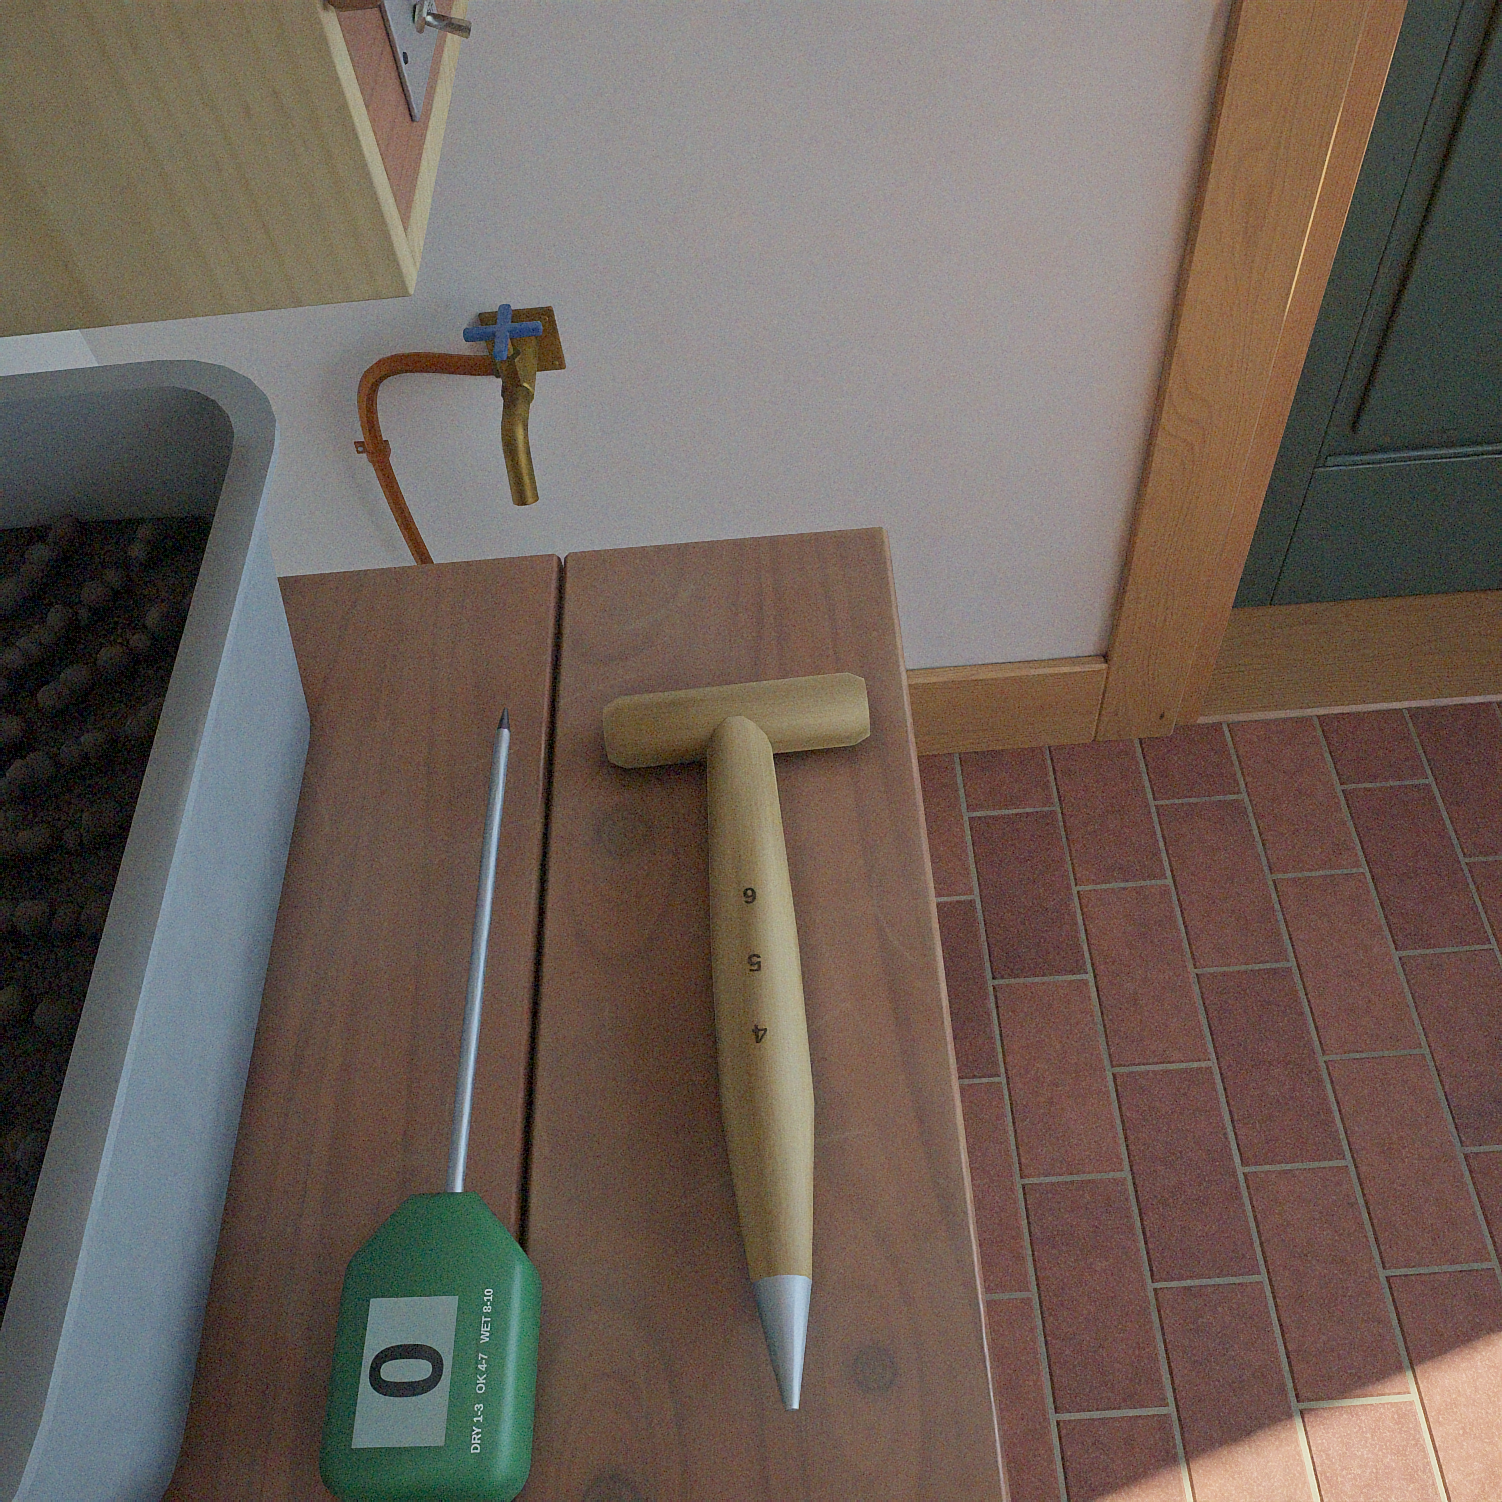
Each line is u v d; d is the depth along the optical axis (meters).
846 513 1.292
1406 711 1.570
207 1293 0.426
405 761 0.550
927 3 0.912
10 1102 0.379
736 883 0.473
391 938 0.504
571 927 0.501
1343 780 1.521
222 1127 0.442
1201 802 1.518
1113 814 1.518
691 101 0.962
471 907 0.509
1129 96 0.970
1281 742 1.556
